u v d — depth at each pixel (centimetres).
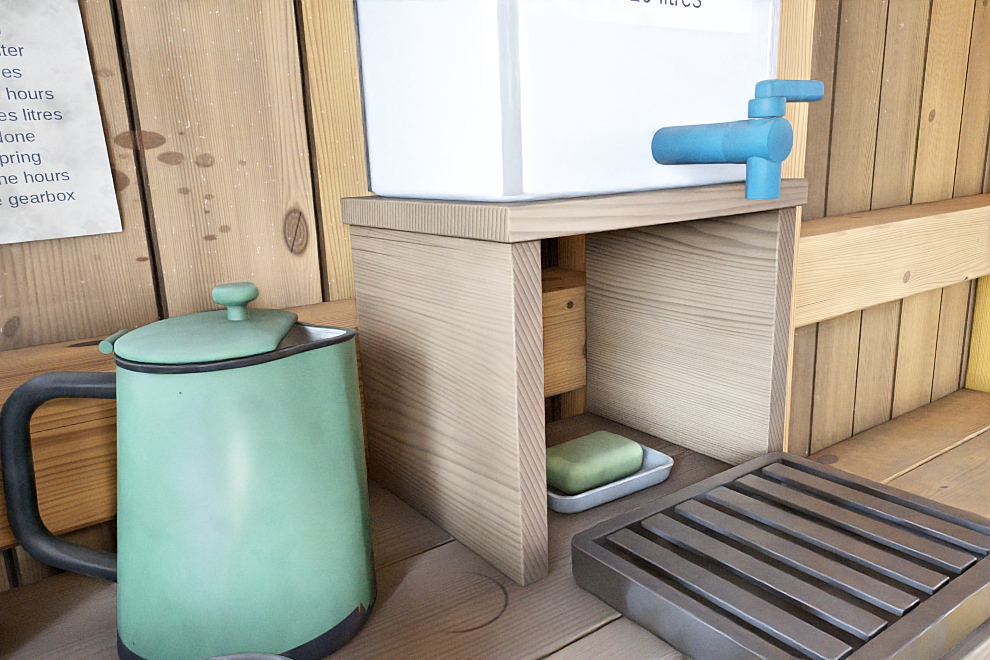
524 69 41.2
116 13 60.4
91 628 44.1
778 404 58.9
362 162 73.9
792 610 42.2
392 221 50.8
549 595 45.2
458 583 46.9
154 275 64.7
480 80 42.4
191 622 37.5
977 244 124.7
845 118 120.4
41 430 49.3
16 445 40.9
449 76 44.9
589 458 57.2
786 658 34.5
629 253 67.8
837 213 123.9
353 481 42.1
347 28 70.7
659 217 46.7
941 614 37.3
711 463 63.0
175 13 62.0
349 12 70.6
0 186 56.7
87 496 51.7
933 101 135.3
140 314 64.3
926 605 38.0
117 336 40.4
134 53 60.7
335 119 71.5
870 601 39.1
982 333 158.1
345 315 66.5
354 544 42.2
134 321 64.1
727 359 60.8
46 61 57.0
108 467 52.1
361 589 42.8
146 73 61.5
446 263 46.9
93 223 60.6
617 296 70.0
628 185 47.1
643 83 46.3
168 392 36.4
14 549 62.0
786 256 56.1
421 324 51.0
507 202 43.3
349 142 72.7
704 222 60.4
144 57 61.2
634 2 44.7
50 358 55.6
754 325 58.2
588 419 74.5
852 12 116.5
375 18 51.0
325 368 40.2
